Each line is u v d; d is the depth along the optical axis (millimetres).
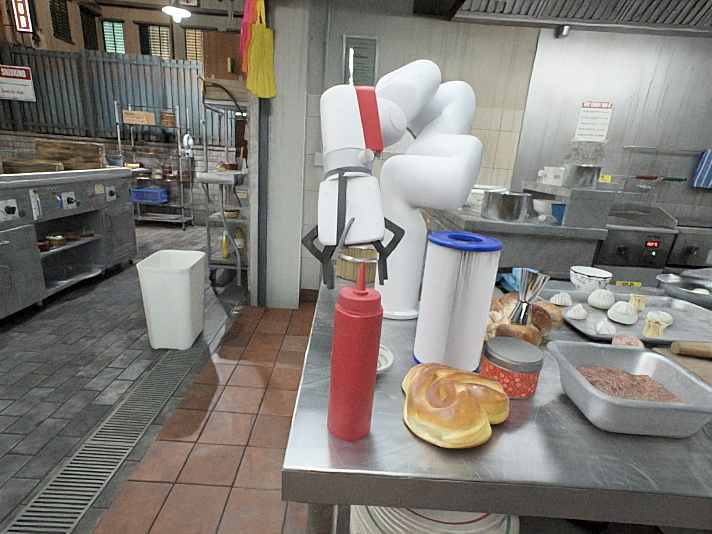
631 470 439
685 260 2322
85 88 5223
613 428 486
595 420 495
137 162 5365
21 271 2405
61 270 3031
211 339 2426
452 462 431
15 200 2340
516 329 663
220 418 1732
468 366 603
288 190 2727
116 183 3349
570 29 2566
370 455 433
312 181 2883
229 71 2893
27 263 2447
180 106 5353
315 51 2628
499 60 2637
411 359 647
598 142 2779
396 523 560
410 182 728
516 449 458
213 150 5400
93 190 3049
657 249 2304
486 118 2746
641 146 2735
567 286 1111
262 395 1919
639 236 2281
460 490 415
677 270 2341
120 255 3461
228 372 2090
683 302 979
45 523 1213
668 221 2351
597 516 424
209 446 1565
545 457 448
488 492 416
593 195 1712
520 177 2854
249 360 2224
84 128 5410
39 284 2554
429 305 594
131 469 1430
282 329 2637
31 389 1835
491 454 447
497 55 2628
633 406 448
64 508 1271
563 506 421
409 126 968
